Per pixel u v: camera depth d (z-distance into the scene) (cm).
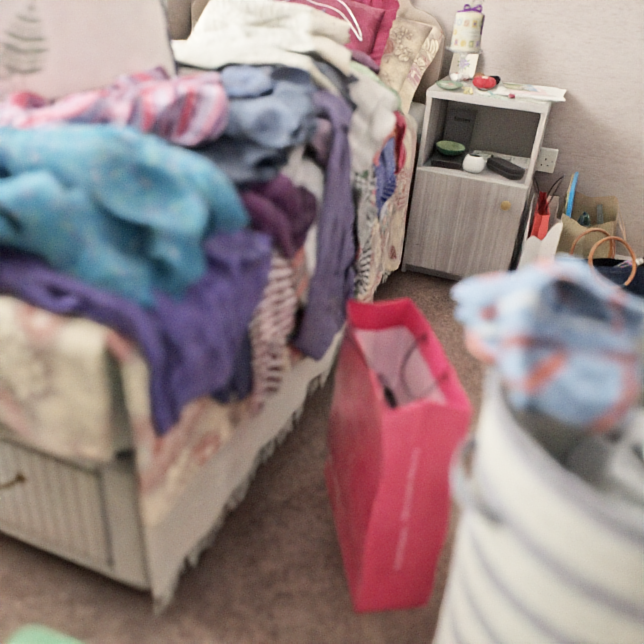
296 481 143.7
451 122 242.0
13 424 94.7
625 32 214.3
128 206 84.3
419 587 115.3
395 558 111.7
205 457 108.6
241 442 126.3
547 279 64.4
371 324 123.8
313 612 115.6
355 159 147.3
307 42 154.3
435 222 226.5
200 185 86.2
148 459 91.1
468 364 190.7
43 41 111.7
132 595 115.9
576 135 233.9
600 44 218.4
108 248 82.5
